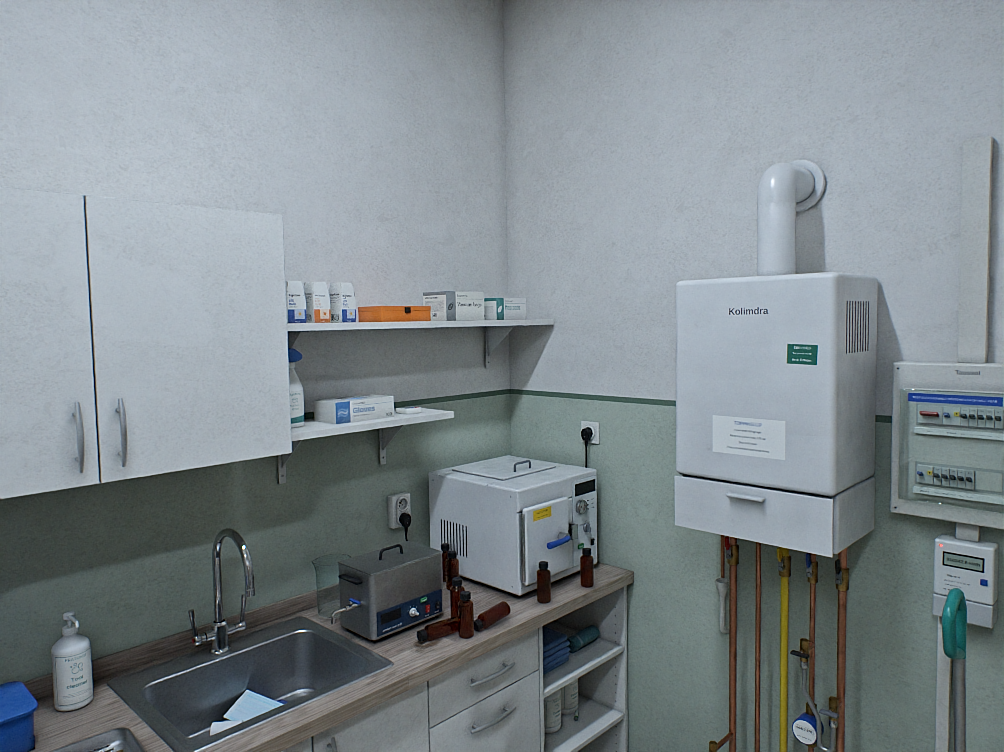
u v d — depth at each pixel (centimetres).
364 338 242.9
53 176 175.9
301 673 211.2
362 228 240.8
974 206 177.3
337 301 216.5
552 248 274.9
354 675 184.0
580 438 271.0
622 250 253.0
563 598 233.0
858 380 185.8
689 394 201.5
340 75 232.8
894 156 191.7
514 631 212.3
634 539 256.8
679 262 237.8
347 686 179.0
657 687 253.8
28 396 145.6
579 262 266.4
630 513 257.3
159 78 192.8
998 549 179.5
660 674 252.6
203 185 202.2
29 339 145.4
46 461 148.3
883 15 191.5
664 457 246.2
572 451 274.1
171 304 165.2
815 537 179.5
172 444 166.4
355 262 239.3
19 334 144.2
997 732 183.3
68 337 150.4
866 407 191.0
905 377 187.4
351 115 236.3
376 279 245.6
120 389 158.0
